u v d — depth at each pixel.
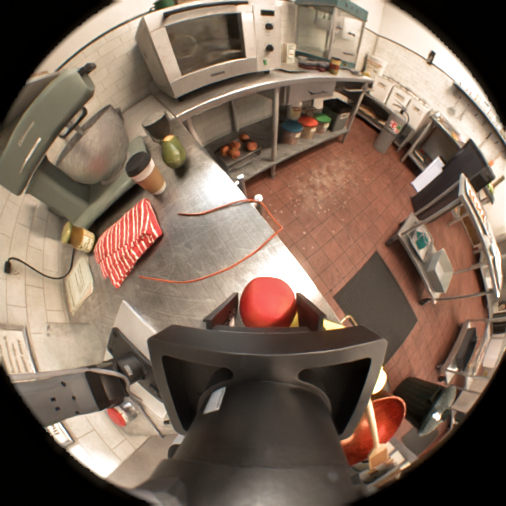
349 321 0.995
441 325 0.789
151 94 0.662
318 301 0.251
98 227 0.341
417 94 0.747
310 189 1.343
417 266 0.868
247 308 0.129
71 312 0.267
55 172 0.196
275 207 1.311
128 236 0.286
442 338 0.733
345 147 1.501
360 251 1.145
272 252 0.282
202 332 0.063
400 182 1.324
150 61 0.338
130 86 0.513
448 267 0.730
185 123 0.554
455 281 0.887
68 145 0.204
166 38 0.194
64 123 0.117
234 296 0.134
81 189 0.309
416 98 0.744
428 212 0.993
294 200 1.319
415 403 0.381
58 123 0.102
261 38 0.332
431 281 0.788
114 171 0.317
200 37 0.393
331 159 1.445
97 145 0.207
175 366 0.057
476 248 0.850
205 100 0.491
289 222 1.263
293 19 0.412
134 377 0.174
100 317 0.262
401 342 0.853
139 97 0.625
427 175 1.019
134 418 0.165
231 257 0.285
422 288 0.966
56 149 0.357
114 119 0.220
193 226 0.310
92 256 0.314
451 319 0.766
